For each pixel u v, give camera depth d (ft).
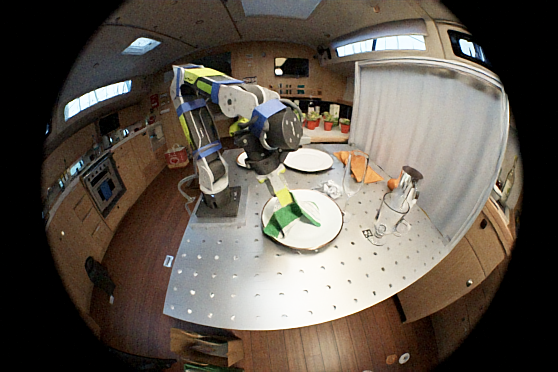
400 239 1.164
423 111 1.214
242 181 2.093
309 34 4.428
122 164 4.118
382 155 2.329
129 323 1.027
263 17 2.896
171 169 7.567
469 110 0.491
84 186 1.805
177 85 0.864
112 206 3.400
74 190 1.287
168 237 3.780
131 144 4.653
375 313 2.007
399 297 1.934
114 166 3.595
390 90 1.718
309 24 3.421
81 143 1.883
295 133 0.783
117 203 3.615
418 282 1.569
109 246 2.748
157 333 1.277
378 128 2.294
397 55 2.222
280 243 1.184
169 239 3.724
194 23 2.369
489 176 0.368
